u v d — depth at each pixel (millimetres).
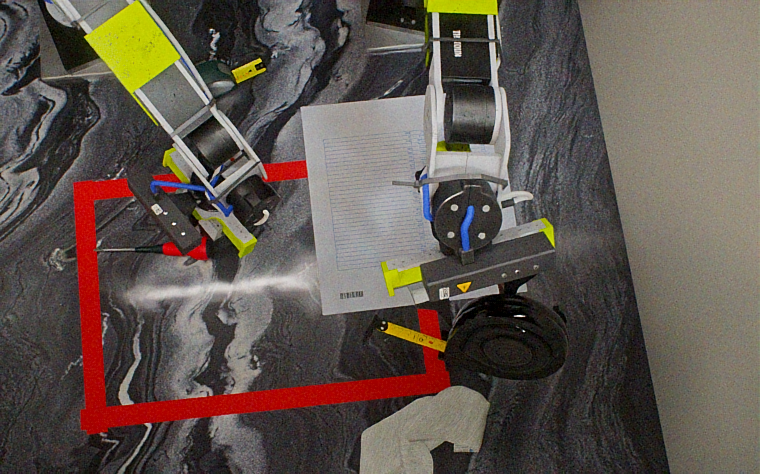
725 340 841
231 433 1007
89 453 993
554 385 1042
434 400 1017
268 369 1028
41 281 1039
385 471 997
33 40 1116
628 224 1072
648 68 956
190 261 1055
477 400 1024
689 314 918
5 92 1096
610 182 1111
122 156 1084
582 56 1153
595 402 1039
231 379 1022
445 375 1037
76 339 1024
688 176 884
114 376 1016
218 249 1061
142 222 1064
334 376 1030
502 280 619
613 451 1026
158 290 1044
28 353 1017
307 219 1076
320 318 1046
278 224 1073
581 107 1134
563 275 1076
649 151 979
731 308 821
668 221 947
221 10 1141
